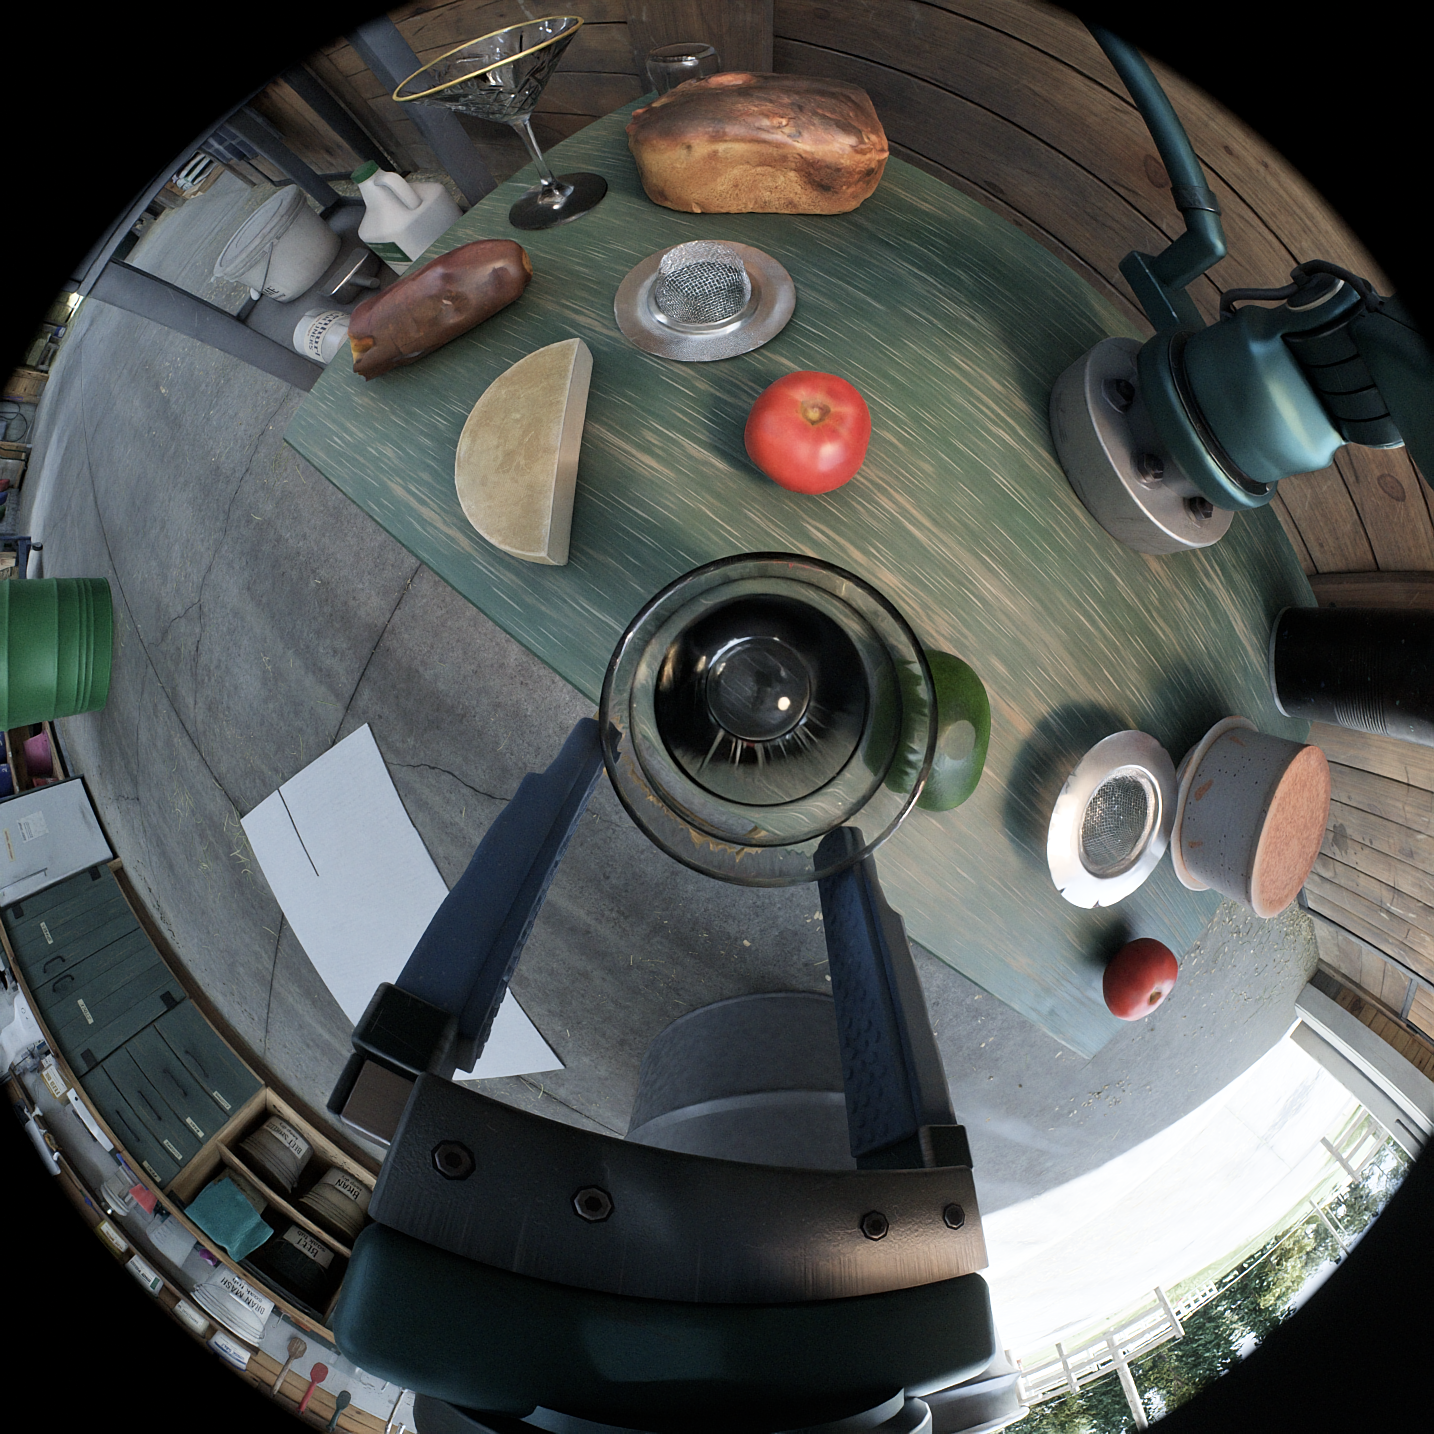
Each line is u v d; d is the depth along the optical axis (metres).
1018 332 0.223
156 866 0.993
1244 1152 1.173
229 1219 0.413
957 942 0.291
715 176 0.174
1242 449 0.122
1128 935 0.289
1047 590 0.253
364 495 0.256
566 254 0.223
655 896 0.884
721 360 0.239
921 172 0.194
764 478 0.251
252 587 0.812
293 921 0.949
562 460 0.229
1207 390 0.120
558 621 0.267
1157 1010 0.916
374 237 0.362
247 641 0.834
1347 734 0.388
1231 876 0.194
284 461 0.759
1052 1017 0.302
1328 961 0.828
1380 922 0.398
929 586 0.257
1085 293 0.208
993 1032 0.922
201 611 0.825
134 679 0.872
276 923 0.964
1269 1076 1.019
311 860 0.909
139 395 0.667
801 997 0.896
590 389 0.243
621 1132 1.009
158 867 0.992
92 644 0.742
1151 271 0.127
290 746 0.871
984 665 0.263
